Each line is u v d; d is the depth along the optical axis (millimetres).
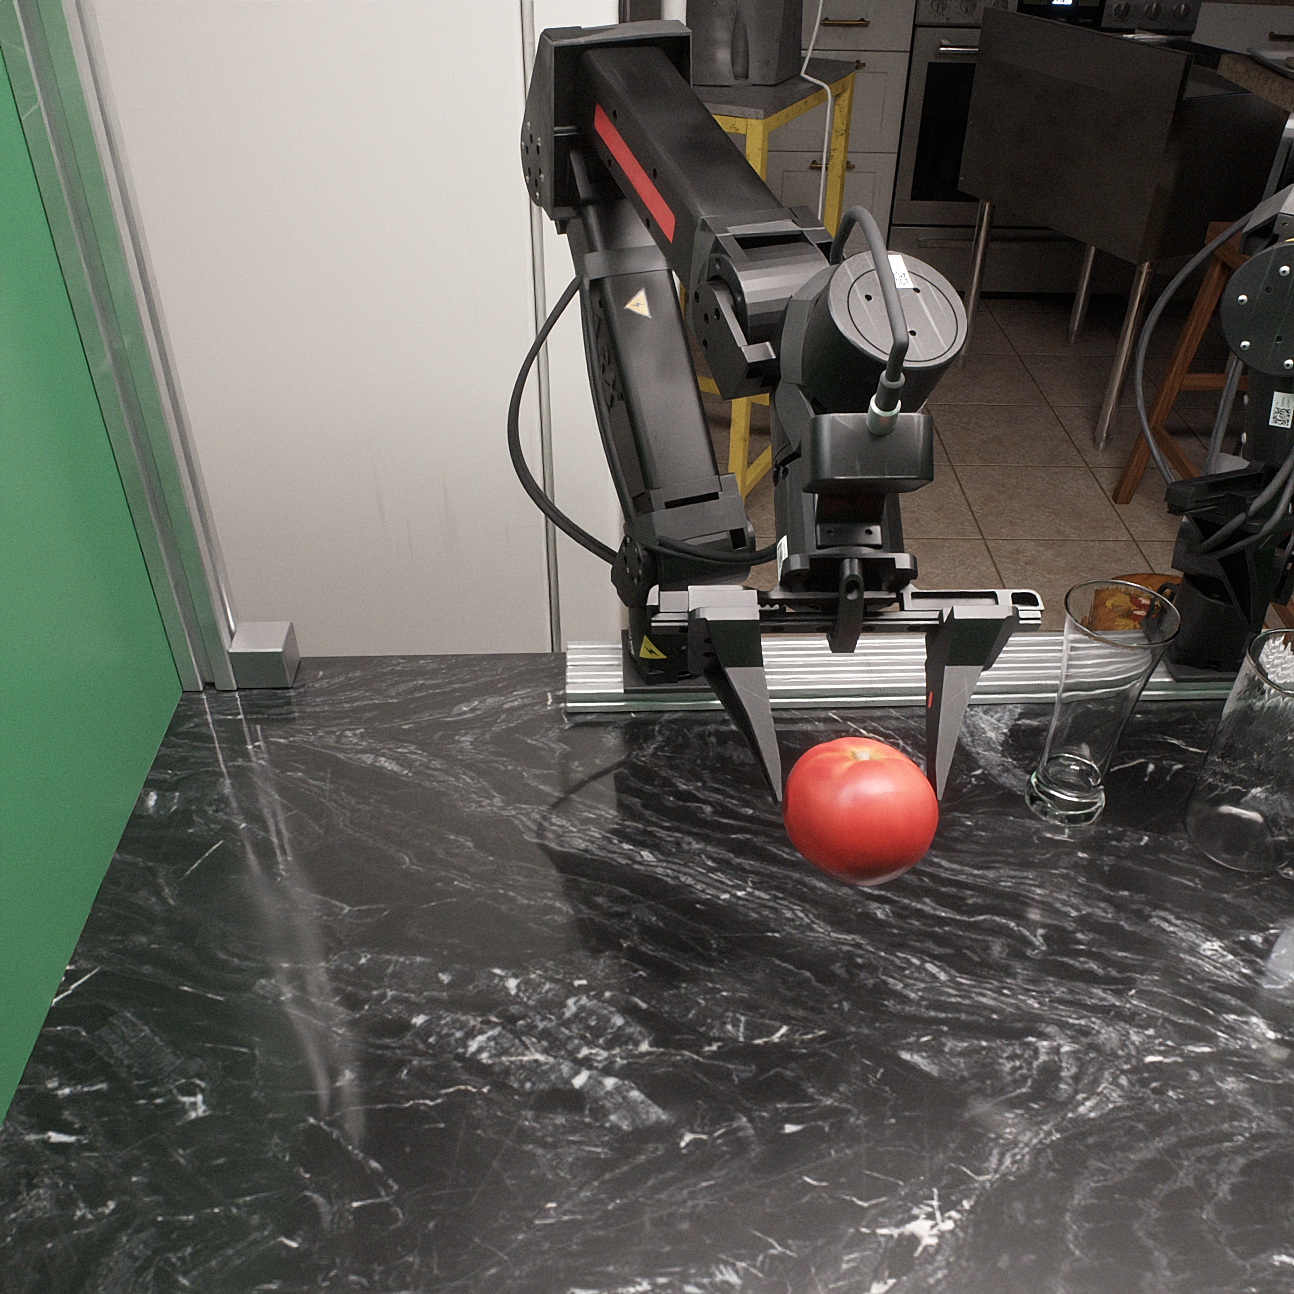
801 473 468
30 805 613
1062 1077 598
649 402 731
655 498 724
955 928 676
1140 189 2406
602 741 806
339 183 1023
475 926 677
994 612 478
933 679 509
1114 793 765
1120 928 676
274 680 845
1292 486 586
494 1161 561
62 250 648
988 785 772
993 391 3073
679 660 803
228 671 836
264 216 1041
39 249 630
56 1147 563
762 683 485
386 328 1106
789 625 507
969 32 3055
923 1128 576
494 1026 623
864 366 468
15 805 597
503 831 737
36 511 626
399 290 1083
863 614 508
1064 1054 609
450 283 1079
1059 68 2503
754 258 548
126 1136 569
